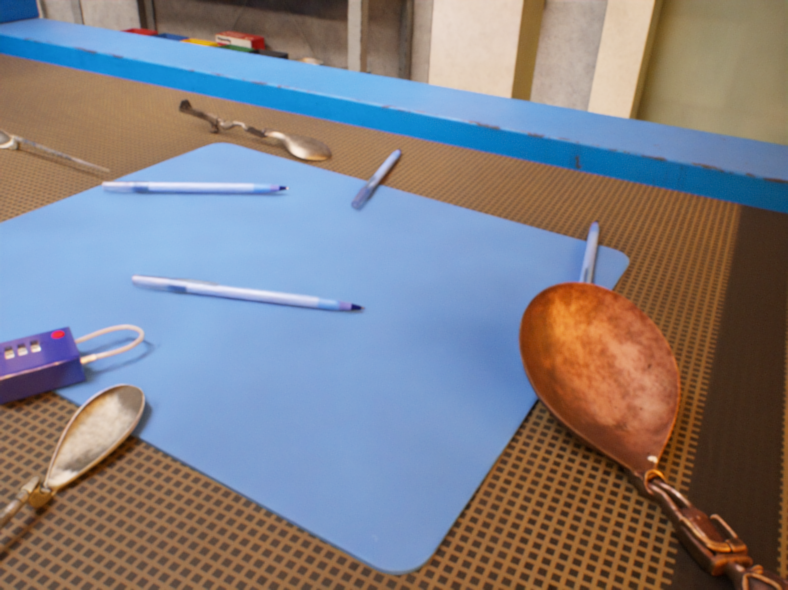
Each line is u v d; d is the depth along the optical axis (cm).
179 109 64.0
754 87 166.7
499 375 34.2
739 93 168.7
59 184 52.3
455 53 78.1
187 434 29.8
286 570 24.5
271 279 41.2
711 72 169.4
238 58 81.8
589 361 33.6
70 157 54.3
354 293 40.3
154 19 238.5
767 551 26.1
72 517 26.1
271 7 216.0
